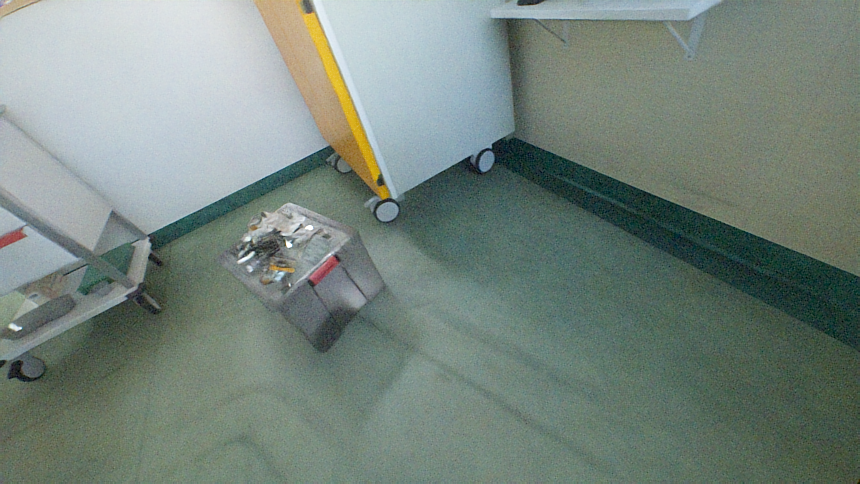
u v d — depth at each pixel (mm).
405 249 1355
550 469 723
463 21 1088
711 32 750
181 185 1786
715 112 821
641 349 852
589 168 1268
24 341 1280
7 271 1134
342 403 950
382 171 1209
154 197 1753
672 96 884
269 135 1881
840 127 658
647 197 1112
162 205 1789
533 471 728
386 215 1474
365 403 933
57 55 1352
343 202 1738
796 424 680
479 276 1158
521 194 1420
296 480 836
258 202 1985
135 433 1054
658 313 908
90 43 1379
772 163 779
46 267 1181
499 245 1240
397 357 1012
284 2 970
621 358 849
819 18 608
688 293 927
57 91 1400
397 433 855
